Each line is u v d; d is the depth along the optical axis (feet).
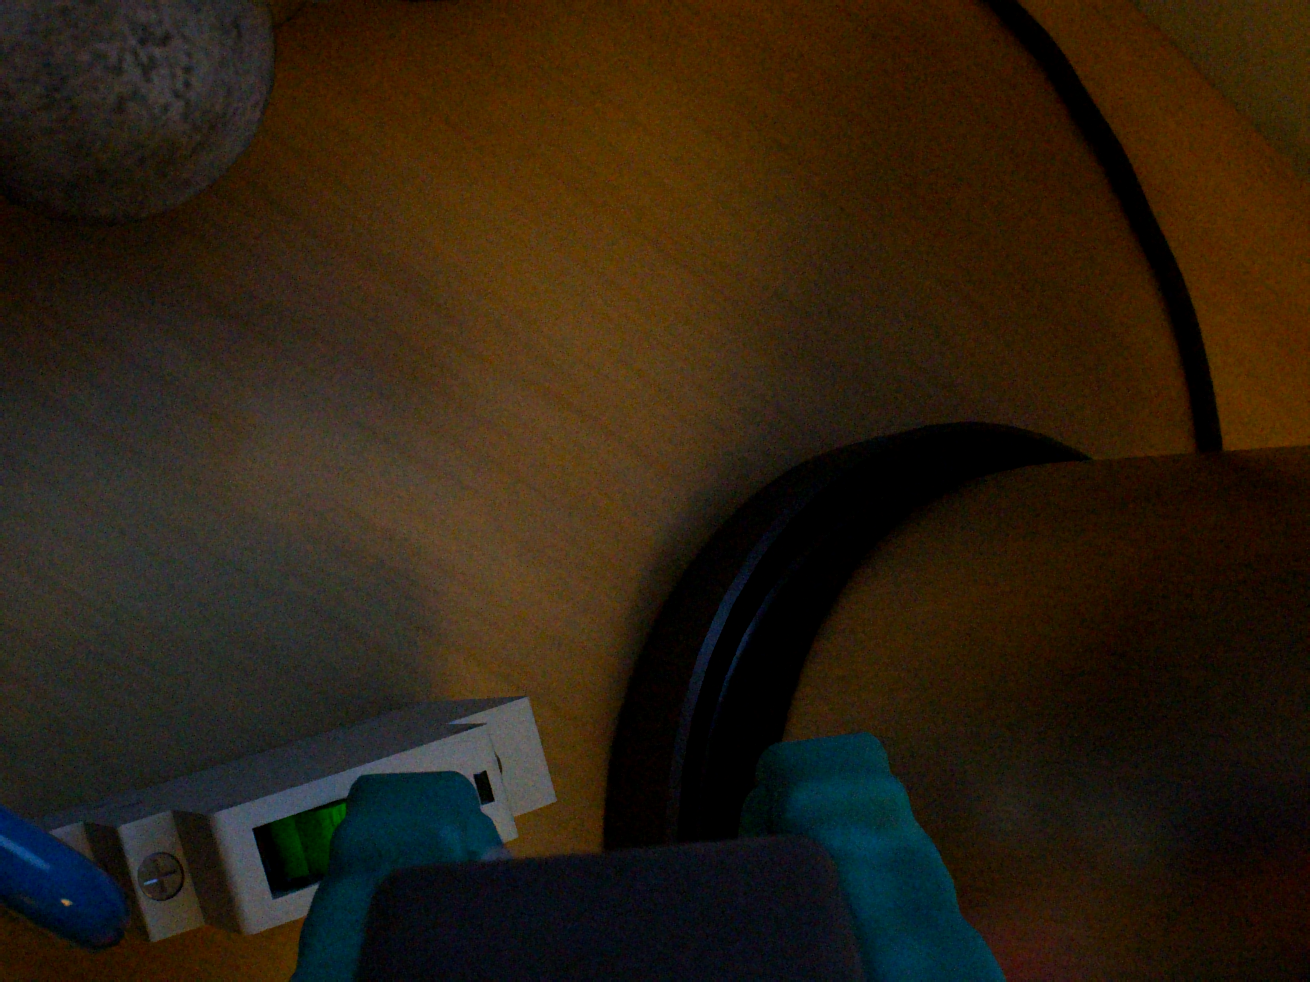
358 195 1.045
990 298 1.330
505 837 0.812
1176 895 0.766
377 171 1.055
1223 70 1.599
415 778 0.628
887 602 0.998
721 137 1.208
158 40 0.740
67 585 0.910
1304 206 1.597
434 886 0.365
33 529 0.904
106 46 0.729
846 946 0.335
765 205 1.220
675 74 1.194
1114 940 0.794
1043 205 1.382
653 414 1.139
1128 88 1.471
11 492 0.901
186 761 0.931
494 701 0.905
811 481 1.116
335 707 0.986
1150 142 1.476
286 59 1.031
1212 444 1.431
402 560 1.024
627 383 1.132
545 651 1.067
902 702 0.938
